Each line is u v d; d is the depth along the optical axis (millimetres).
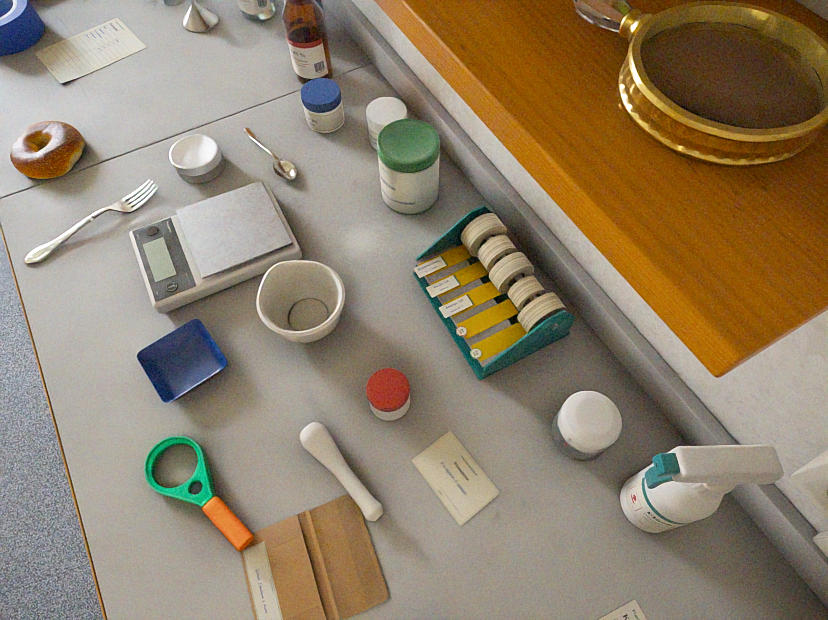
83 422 611
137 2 984
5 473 1469
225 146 816
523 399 623
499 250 632
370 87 879
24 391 1580
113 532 555
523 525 558
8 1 927
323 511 564
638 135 270
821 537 495
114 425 609
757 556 545
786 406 473
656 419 612
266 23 958
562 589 530
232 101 863
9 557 1371
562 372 639
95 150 811
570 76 292
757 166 260
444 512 564
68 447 597
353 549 546
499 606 523
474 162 742
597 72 293
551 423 610
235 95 869
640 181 256
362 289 695
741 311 222
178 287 663
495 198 735
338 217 751
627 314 618
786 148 252
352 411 616
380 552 546
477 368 634
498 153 710
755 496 538
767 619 519
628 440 600
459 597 526
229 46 927
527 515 562
